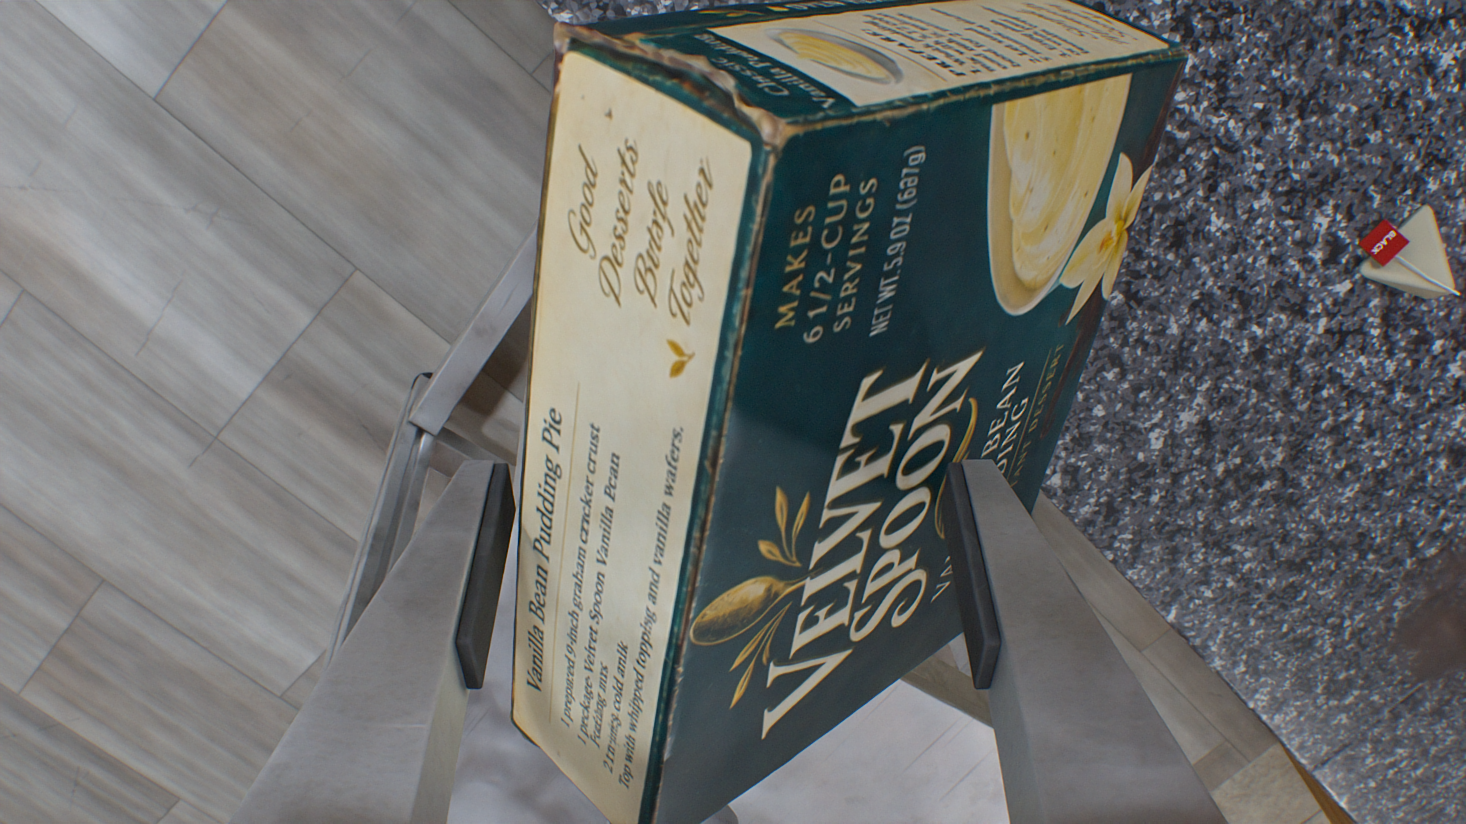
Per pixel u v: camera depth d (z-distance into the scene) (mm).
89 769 1644
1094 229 155
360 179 1256
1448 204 383
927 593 177
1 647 1522
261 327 1329
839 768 729
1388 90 360
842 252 113
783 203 103
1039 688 123
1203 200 376
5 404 1344
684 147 108
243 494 1434
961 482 152
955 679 751
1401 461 437
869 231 114
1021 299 147
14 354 1313
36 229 1243
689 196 109
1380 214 383
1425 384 420
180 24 1153
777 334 113
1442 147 372
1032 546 141
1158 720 119
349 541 1479
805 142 101
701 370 115
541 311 133
